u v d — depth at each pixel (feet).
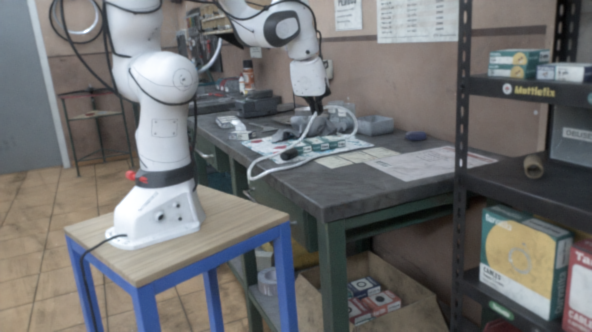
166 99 2.902
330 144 4.677
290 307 3.612
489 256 3.220
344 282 3.464
